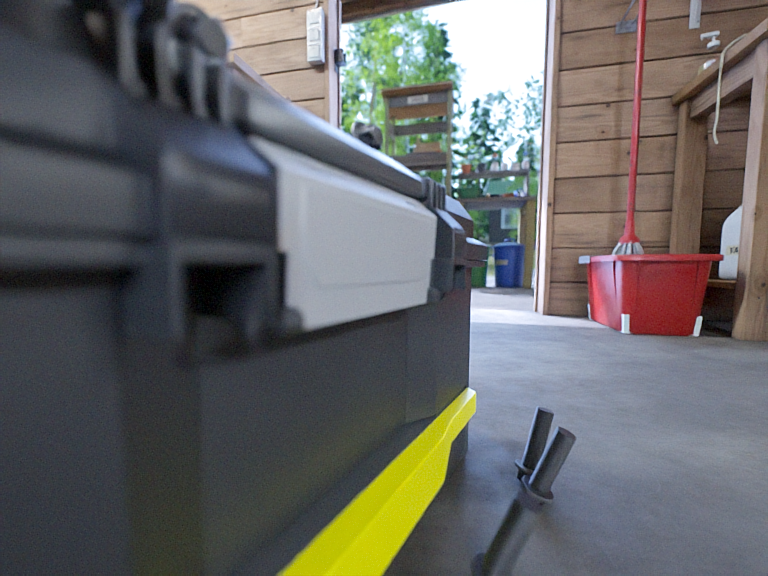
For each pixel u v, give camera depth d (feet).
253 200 0.319
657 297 3.386
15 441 0.249
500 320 4.360
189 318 0.397
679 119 4.265
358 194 0.513
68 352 0.272
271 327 0.381
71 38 0.275
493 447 1.295
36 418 0.258
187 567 0.399
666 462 1.200
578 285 4.711
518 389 1.908
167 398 0.363
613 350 2.811
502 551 0.666
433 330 0.945
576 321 4.303
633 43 4.358
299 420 0.564
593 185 4.581
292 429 0.552
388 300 0.625
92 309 0.284
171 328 0.266
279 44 5.443
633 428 1.452
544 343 3.059
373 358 0.756
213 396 0.430
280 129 0.430
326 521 0.575
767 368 2.325
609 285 3.778
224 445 0.447
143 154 0.267
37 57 0.250
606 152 4.516
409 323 0.895
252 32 5.533
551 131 4.627
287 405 0.540
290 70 5.440
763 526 0.905
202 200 0.277
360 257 0.530
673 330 3.398
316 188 0.432
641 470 1.152
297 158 0.453
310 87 5.380
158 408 0.350
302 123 0.462
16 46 0.241
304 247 0.423
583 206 4.627
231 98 0.370
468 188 11.009
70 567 0.279
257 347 0.485
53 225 0.225
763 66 3.056
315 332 0.589
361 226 0.524
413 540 0.854
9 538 0.248
